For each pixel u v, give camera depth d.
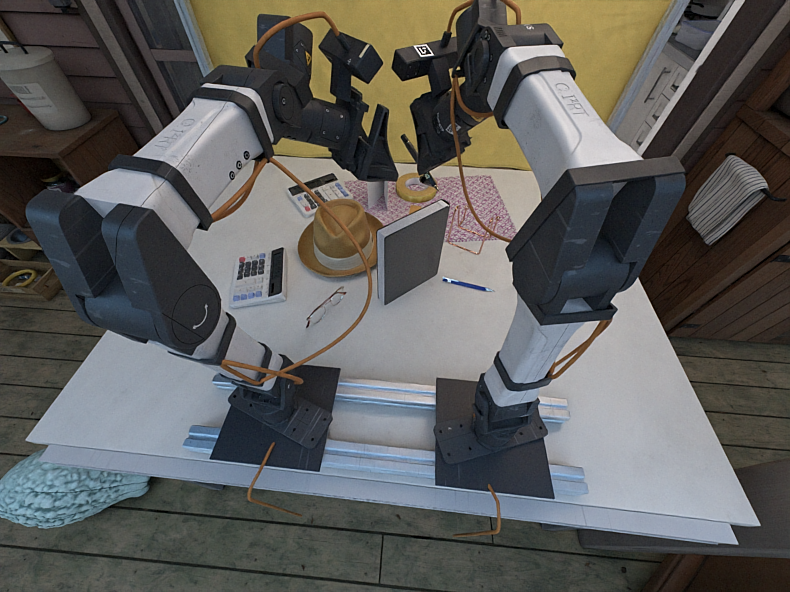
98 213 0.241
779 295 1.302
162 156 0.254
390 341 0.749
